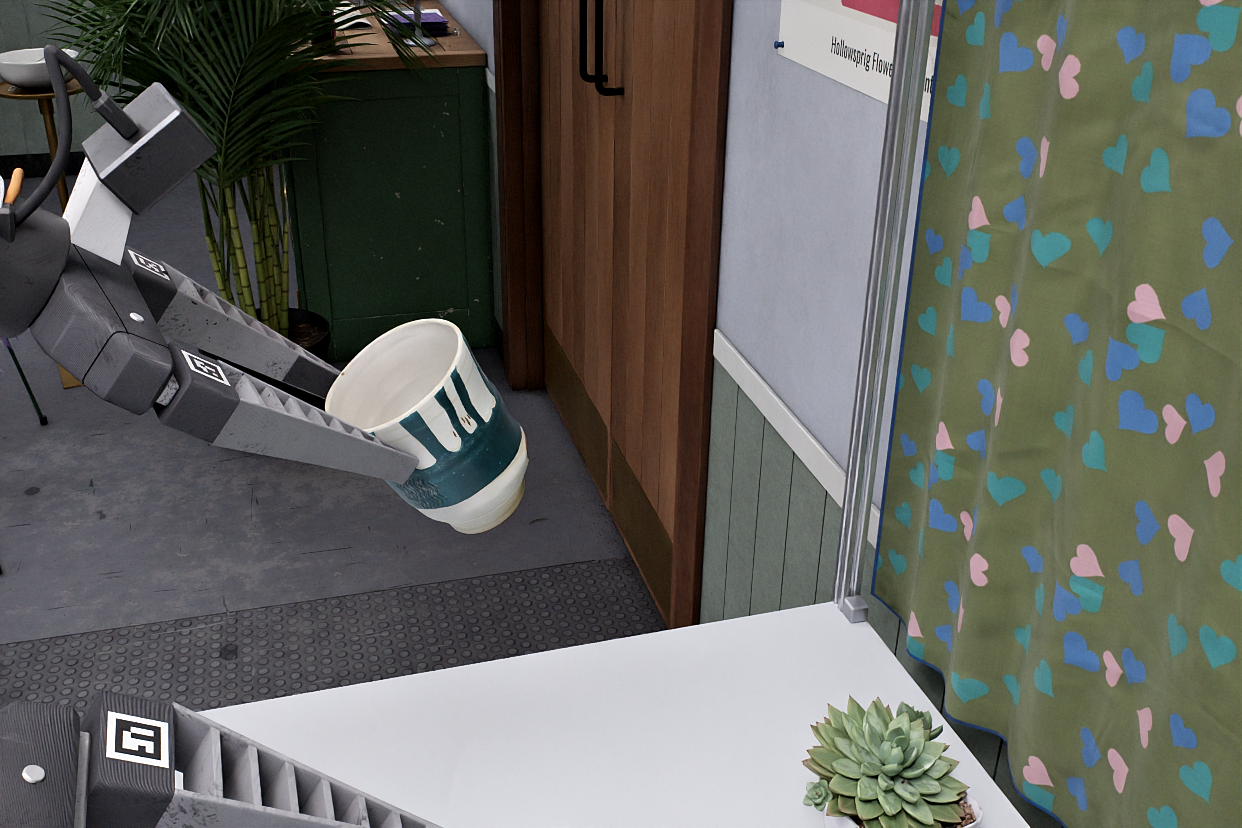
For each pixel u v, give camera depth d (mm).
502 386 3395
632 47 2202
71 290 471
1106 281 801
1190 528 750
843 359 1305
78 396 3302
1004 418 906
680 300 2088
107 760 344
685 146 1973
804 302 1389
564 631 2404
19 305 473
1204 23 688
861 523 1128
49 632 2378
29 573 2556
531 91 3009
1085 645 868
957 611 1040
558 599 2499
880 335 1045
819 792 828
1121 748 843
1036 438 896
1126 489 808
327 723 1018
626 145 2310
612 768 976
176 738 381
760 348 1539
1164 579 781
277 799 381
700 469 1793
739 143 1532
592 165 2582
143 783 345
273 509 2797
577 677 1076
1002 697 1000
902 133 960
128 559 2607
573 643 2370
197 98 2626
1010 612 964
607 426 2706
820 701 1052
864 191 1215
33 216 477
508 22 2933
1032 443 899
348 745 995
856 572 1152
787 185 1400
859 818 837
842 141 1250
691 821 927
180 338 580
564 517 2784
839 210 1275
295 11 2521
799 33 1319
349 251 3394
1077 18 778
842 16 1216
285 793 378
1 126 5031
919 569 1075
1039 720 919
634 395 2452
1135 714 823
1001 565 951
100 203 483
